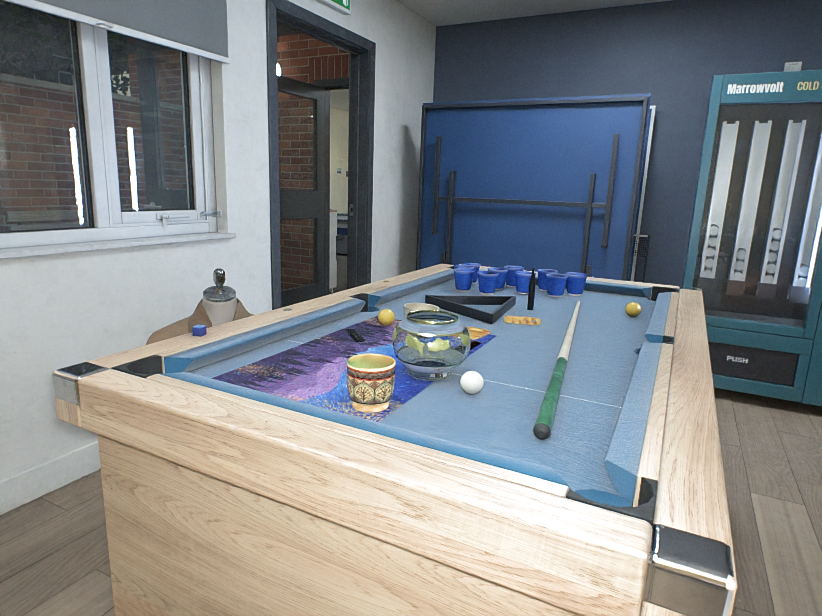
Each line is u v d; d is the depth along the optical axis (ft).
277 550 2.823
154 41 7.132
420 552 2.249
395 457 2.405
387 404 3.250
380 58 12.234
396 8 12.570
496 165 12.265
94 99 6.844
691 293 6.665
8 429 6.219
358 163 12.370
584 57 12.931
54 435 6.704
